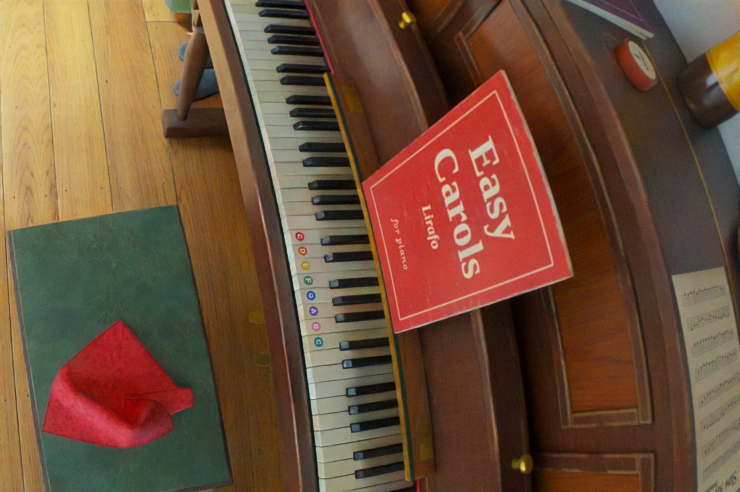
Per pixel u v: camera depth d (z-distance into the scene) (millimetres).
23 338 967
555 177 427
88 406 882
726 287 277
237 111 804
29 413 1435
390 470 680
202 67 1179
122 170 1543
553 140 416
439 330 619
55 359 927
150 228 964
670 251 282
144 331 935
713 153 305
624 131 299
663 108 309
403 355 646
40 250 957
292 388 729
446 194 513
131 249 957
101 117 1572
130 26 1631
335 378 712
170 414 902
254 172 779
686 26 309
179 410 902
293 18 810
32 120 1570
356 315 714
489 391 484
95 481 896
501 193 428
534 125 440
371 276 735
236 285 1490
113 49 1615
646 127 302
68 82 1593
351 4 676
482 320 493
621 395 365
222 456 902
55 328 936
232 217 1521
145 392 911
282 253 759
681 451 267
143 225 965
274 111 776
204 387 920
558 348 457
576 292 424
